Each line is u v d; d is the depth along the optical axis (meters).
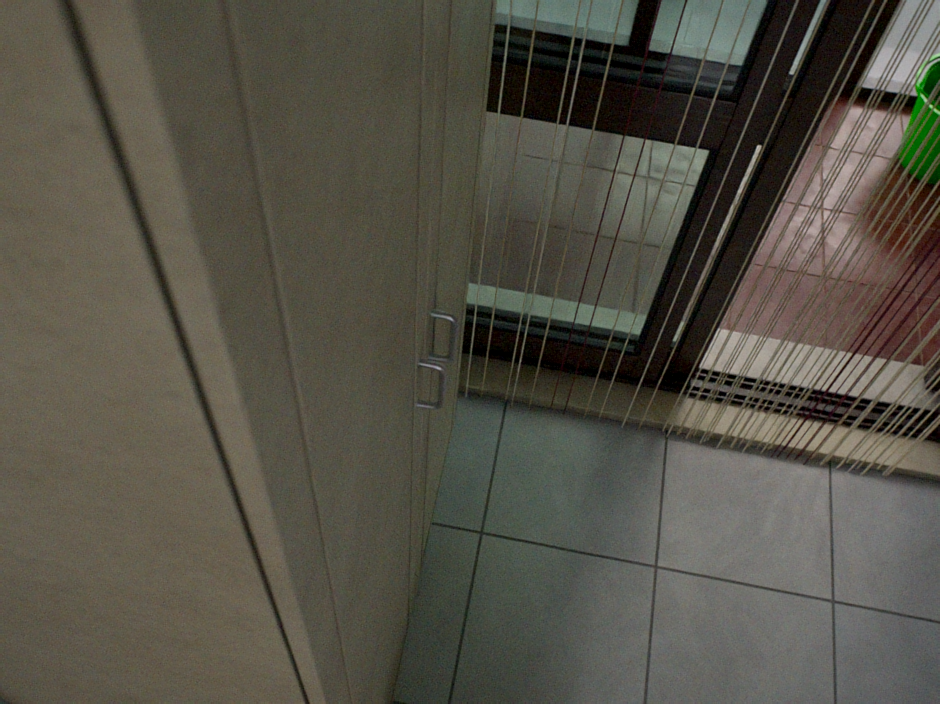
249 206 0.373
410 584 1.741
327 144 0.482
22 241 0.337
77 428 0.462
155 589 0.665
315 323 0.533
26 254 0.343
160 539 0.575
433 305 1.202
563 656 2.070
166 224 0.317
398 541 1.342
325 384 0.595
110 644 0.828
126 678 0.937
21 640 0.879
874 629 2.147
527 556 2.186
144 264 0.335
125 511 0.546
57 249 0.337
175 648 0.798
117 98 0.272
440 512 2.230
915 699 2.069
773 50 1.544
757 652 2.102
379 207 0.670
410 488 1.376
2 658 0.965
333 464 0.680
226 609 0.675
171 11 0.268
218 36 0.307
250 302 0.399
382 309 0.775
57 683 1.025
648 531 2.238
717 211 1.868
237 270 0.373
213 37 0.303
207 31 0.297
